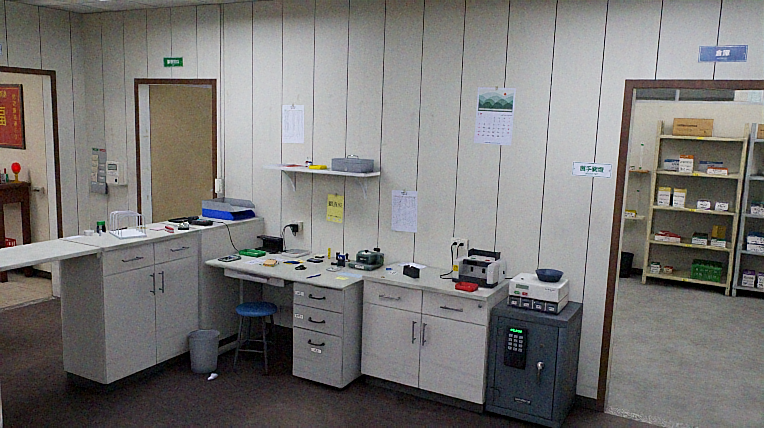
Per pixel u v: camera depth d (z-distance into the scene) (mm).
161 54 5595
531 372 3814
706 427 3926
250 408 3972
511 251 4253
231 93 5262
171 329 4486
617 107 3825
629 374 4719
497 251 4301
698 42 3578
